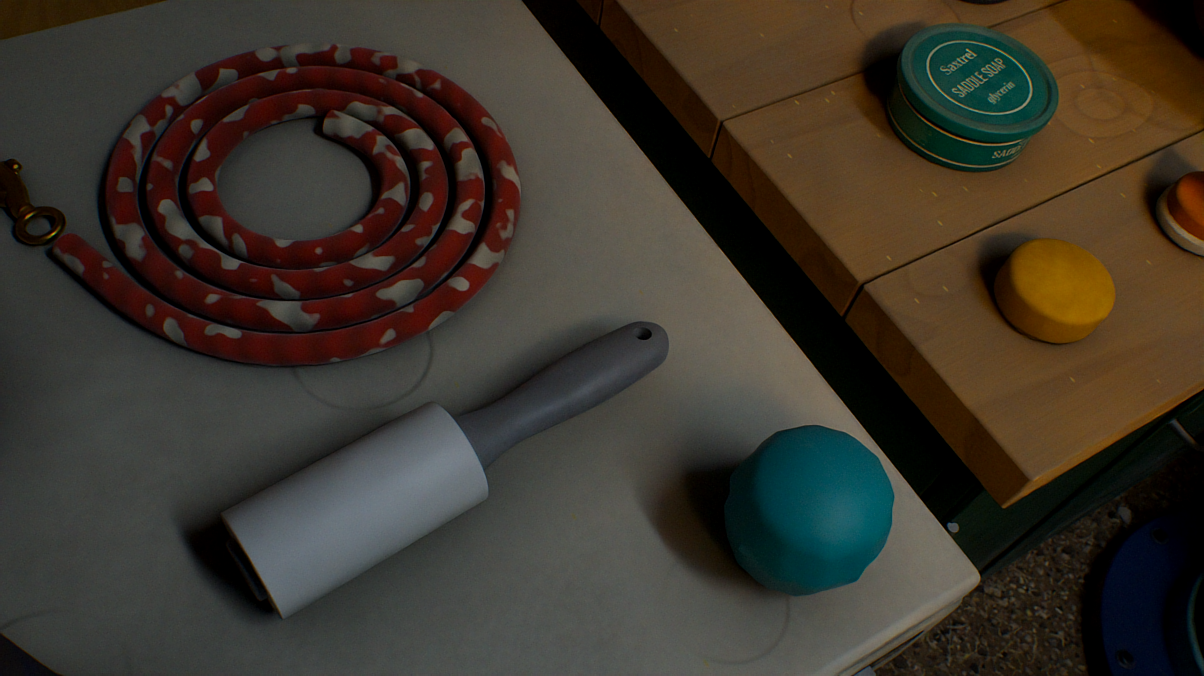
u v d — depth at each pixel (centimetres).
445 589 45.3
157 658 42.3
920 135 68.3
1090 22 80.2
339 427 49.1
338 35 63.9
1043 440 57.9
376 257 52.9
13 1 69.7
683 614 46.0
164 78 60.1
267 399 49.4
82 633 42.4
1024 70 69.4
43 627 42.4
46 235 51.9
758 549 43.1
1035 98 67.9
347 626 43.9
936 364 59.9
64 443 46.9
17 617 42.5
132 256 51.4
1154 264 66.5
